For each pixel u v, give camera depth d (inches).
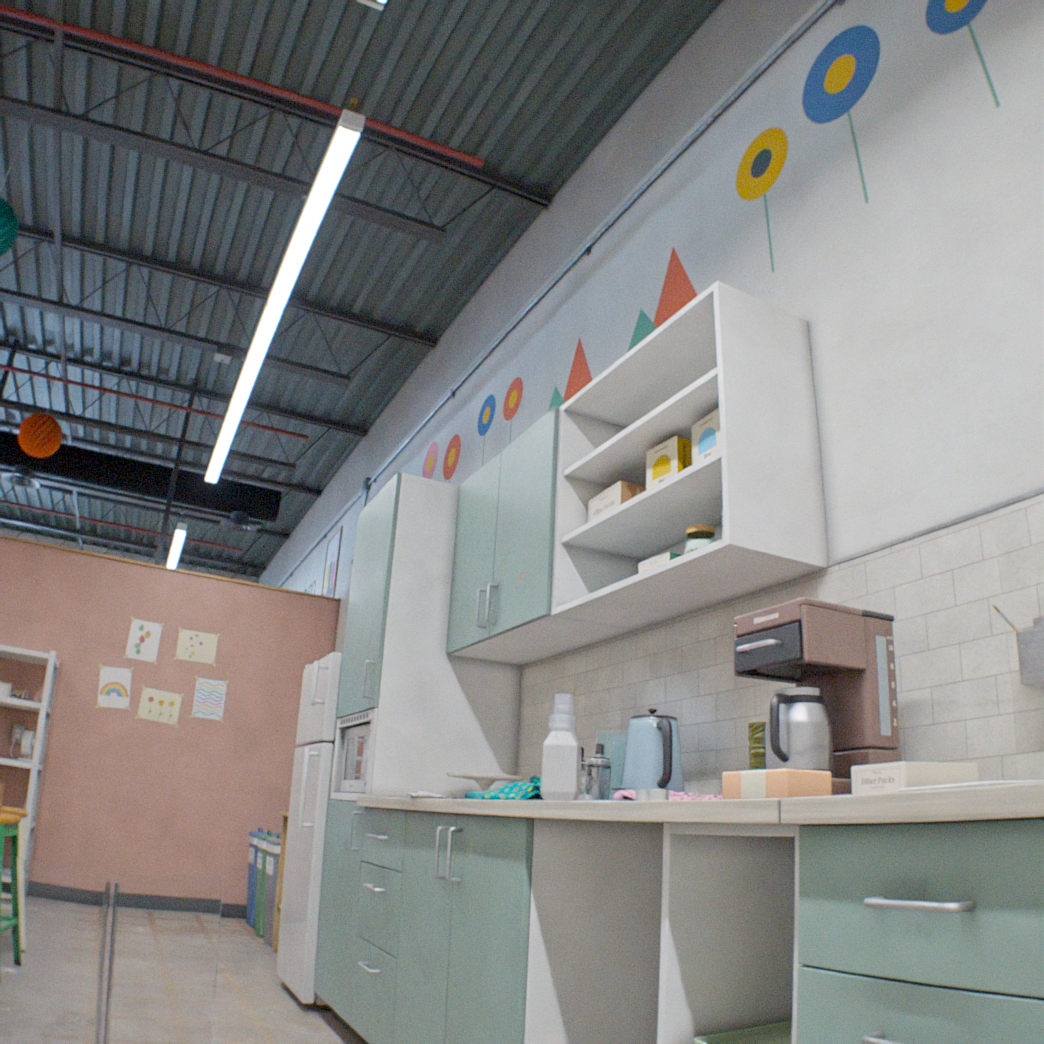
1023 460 57.95
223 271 191.68
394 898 93.03
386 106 144.01
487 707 122.47
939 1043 30.81
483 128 149.11
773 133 94.27
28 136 144.75
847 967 36.44
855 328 76.92
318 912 123.07
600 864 70.30
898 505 68.51
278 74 134.37
